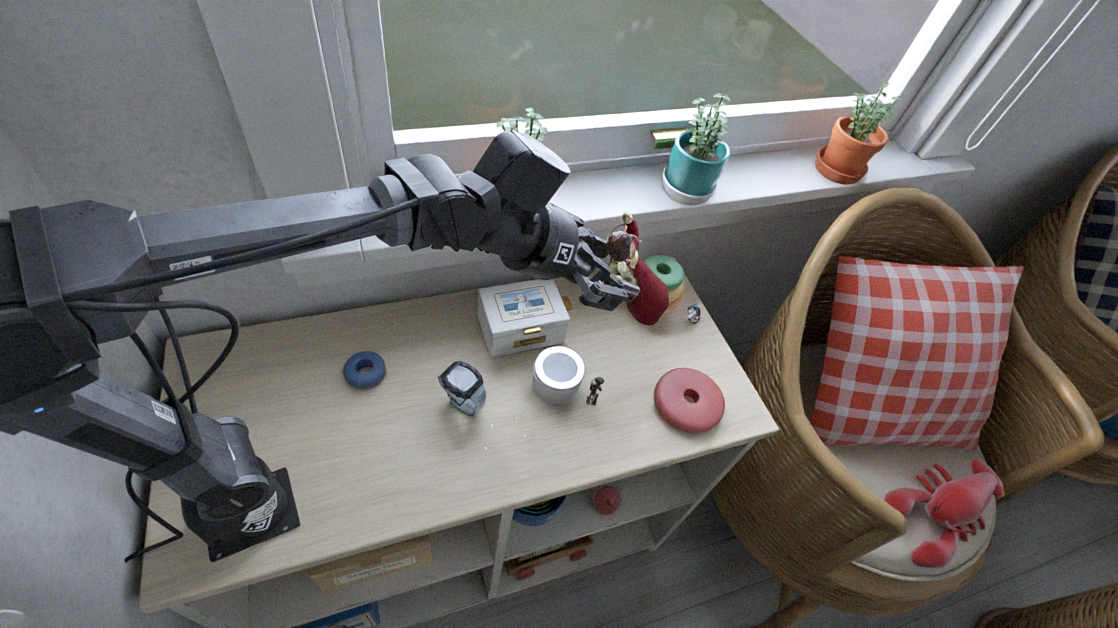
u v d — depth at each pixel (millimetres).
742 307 1297
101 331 333
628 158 892
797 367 881
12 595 440
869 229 1006
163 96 558
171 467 475
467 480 712
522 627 1179
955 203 1233
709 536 1349
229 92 558
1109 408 1126
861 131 894
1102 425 1199
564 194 838
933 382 952
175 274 323
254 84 559
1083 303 1240
